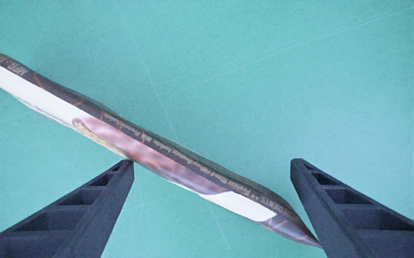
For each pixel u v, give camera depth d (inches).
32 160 8.38
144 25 8.75
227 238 7.61
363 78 7.97
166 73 8.46
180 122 8.20
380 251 3.85
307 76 8.11
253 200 5.47
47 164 8.32
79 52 8.79
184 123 8.18
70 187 8.16
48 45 8.90
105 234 4.66
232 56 8.38
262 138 7.94
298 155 7.79
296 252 7.43
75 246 3.70
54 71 8.75
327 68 8.10
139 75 8.52
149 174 8.04
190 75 8.39
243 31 8.47
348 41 8.17
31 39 8.97
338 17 8.30
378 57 8.03
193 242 7.67
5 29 9.09
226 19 8.57
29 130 8.52
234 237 7.60
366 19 8.22
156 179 8.00
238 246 7.56
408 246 3.82
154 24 8.73
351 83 7.98
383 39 8.10
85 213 4.33
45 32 8.97
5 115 8.65
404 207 7.40
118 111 8.40
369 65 8.02
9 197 8.26
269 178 7.76
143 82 8.48
